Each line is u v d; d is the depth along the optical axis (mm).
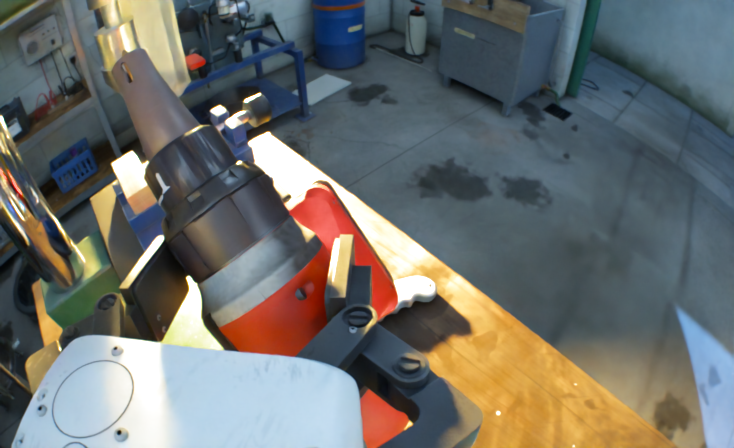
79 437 63
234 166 154
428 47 3179
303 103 2312
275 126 2343
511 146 2221
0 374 973
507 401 451
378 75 2784
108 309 118
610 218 1847
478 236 1764
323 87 2640
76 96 1609
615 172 2105
